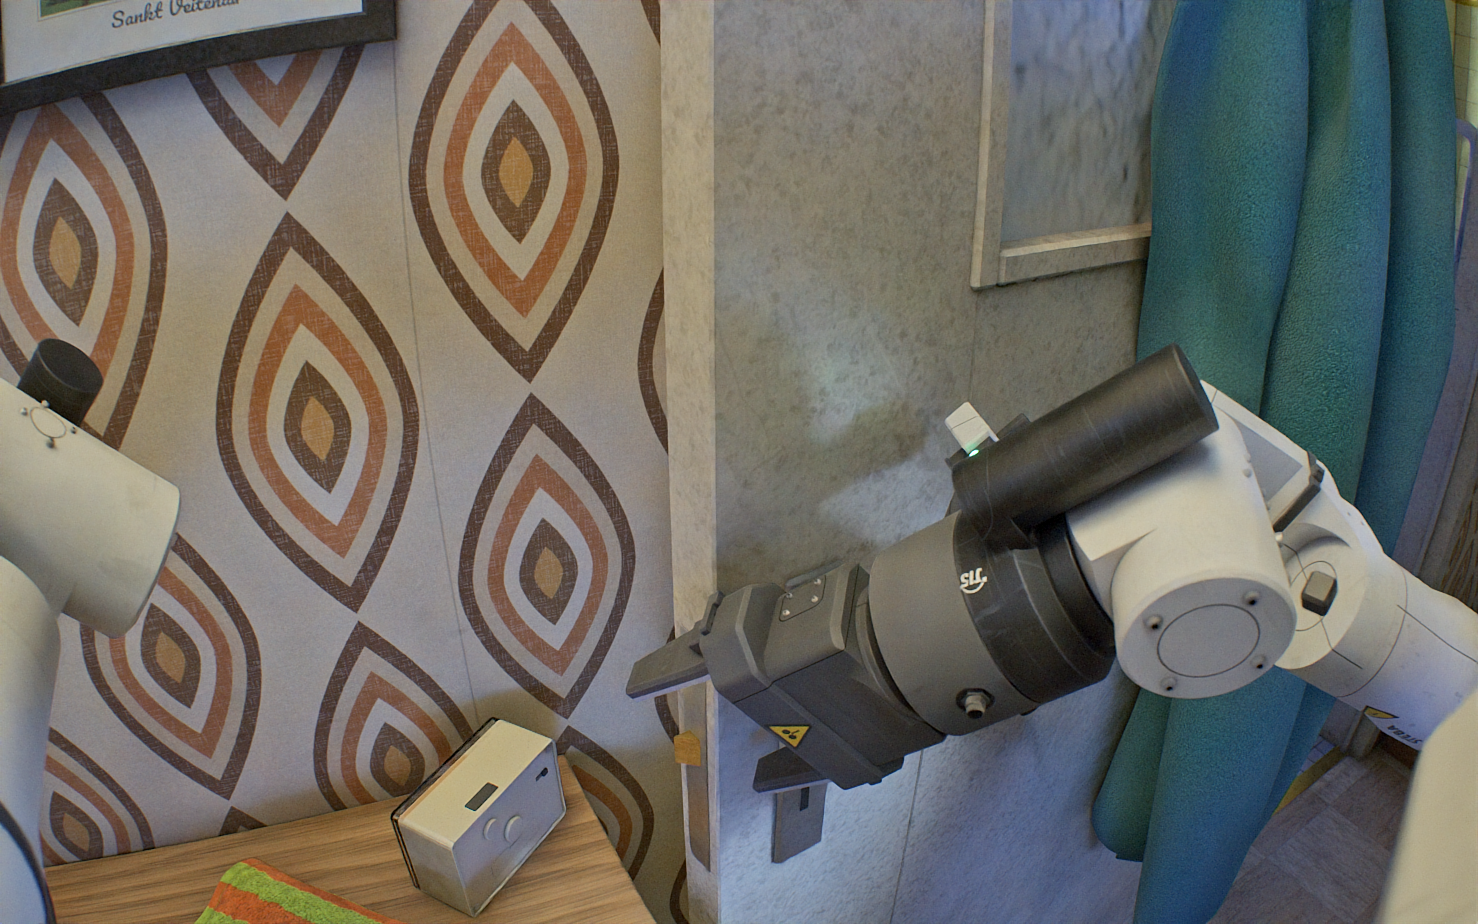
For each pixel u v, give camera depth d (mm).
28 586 216
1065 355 559
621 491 637
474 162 506
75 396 305
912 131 426
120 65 378
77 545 269
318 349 507
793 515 473
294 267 482
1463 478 1489
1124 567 307
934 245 461
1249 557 276
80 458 276
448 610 611
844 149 408
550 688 674
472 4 468
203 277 459
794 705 405
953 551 359
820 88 388
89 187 407
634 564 665
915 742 409
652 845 791
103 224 418
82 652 496
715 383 415
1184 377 290
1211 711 639
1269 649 287
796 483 466
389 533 571
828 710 405
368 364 524
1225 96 522
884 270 448
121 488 286
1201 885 714
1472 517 1610
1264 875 1549
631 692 448
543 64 500
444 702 638
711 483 437
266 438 511
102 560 276
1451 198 515
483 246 529
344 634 582
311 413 519
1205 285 580
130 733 531
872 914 694
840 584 402
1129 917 1197
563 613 654
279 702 577
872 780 430
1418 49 491
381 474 554
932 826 688
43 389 296
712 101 363
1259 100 496
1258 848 1616
